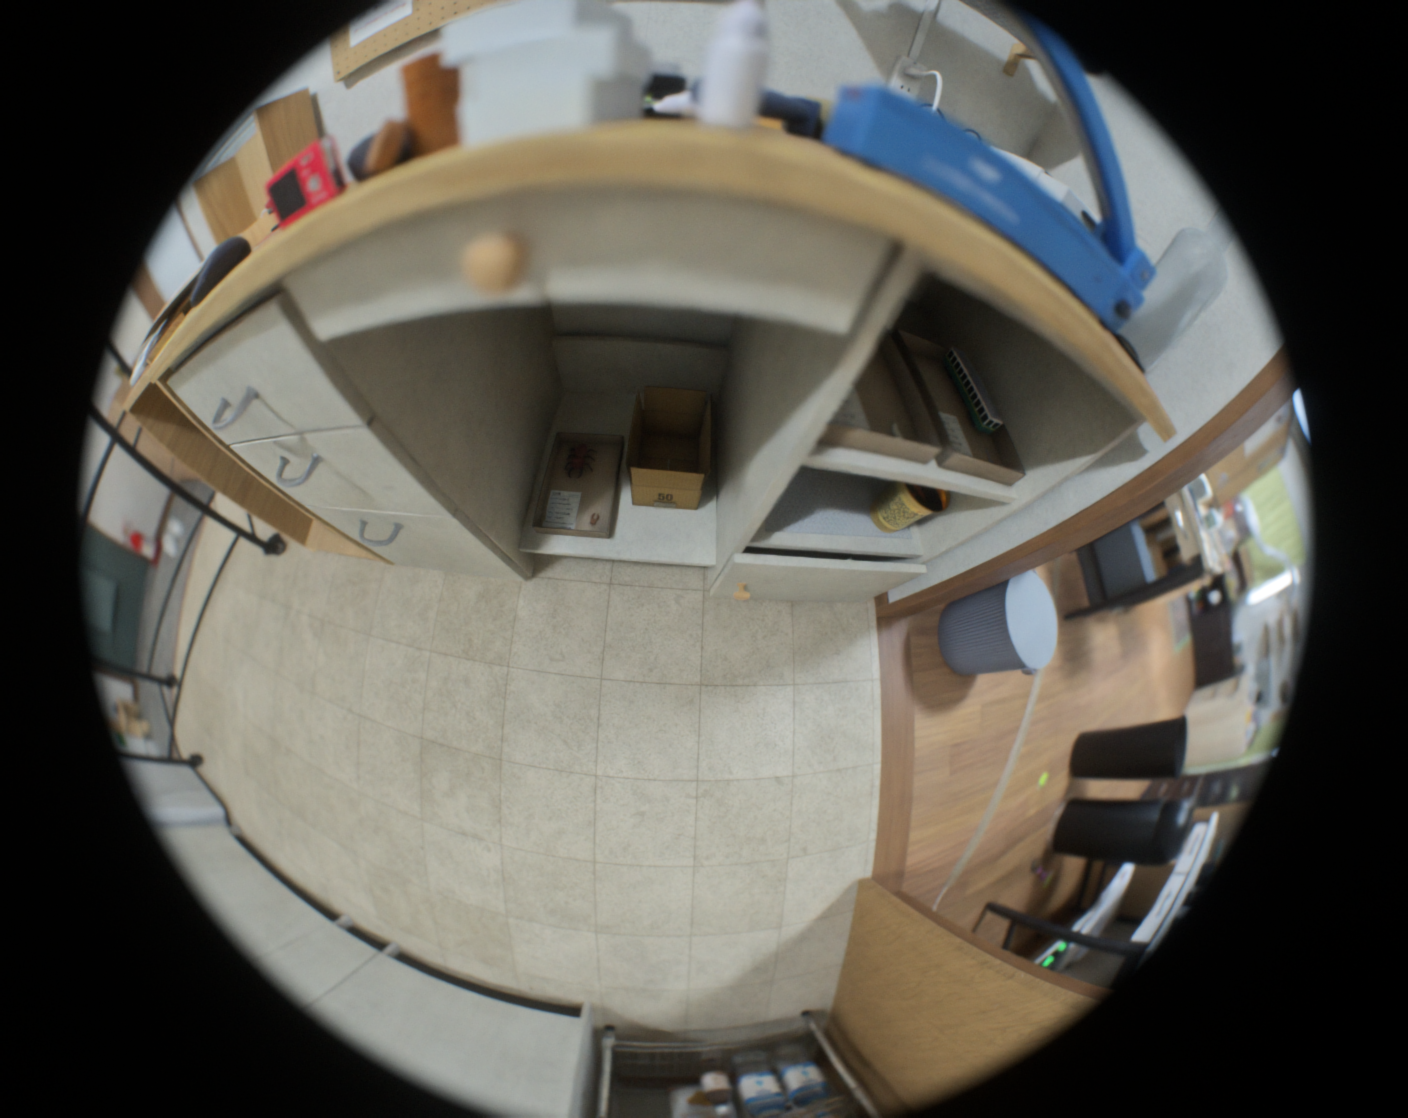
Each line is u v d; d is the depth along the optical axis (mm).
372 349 231
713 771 686
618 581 838
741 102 90
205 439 265
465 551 600
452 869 479
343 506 422
